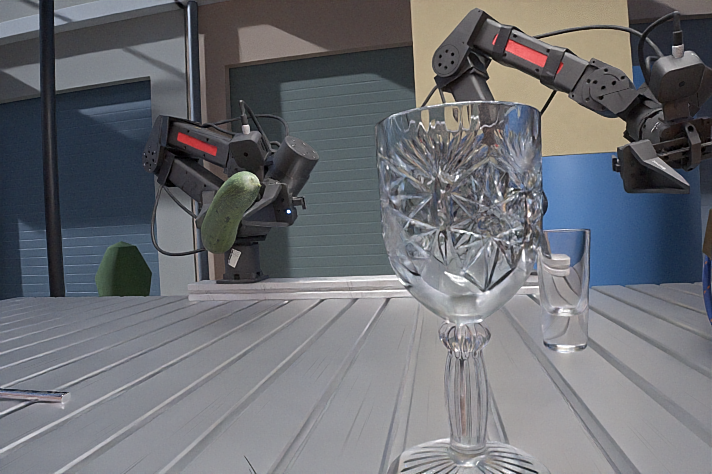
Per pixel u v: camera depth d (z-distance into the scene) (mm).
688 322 457
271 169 718
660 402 283
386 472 229
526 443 232
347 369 411
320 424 269
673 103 505
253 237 802
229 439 254
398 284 723
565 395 316
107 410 301
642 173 506
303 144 728
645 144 483
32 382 364
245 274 773
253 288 767
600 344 402
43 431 273
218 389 337
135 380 366
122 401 318
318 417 308
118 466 225
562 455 217
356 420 273
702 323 449
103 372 401
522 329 481
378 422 268
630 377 331
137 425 283
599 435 246
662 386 293
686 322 458
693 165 496
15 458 234
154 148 869
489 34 700
